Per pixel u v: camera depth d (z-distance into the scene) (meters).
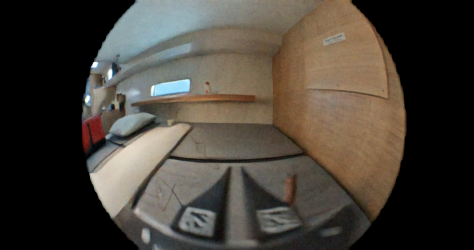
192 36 0.635
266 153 0.501
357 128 0.206
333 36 0.193
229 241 0.109
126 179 0.132
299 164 0.396
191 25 0.488
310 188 0.254
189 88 0.998
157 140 0.460
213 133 0.710
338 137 0.308
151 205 0.130
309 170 0.347
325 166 0.364
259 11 0.388
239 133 0.738
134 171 0.189
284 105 0.834
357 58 0.129
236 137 0.667
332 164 0.321
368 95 0.139
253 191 0.070
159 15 0.197
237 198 0.241
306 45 0.401
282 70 0.815
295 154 0.489
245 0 0.279
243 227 0.151
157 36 0.440
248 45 0.797
